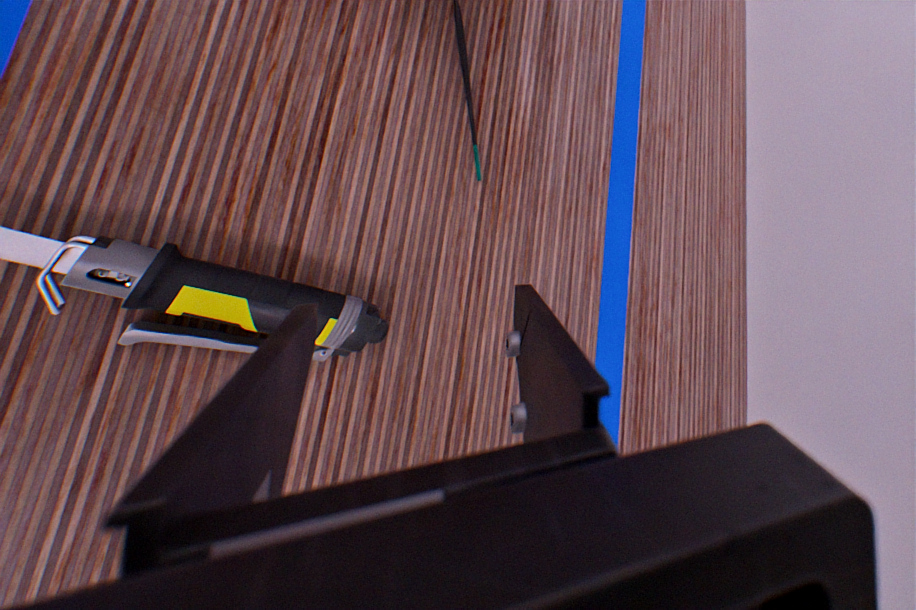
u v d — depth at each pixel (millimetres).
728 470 63
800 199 550
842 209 511
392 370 342
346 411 322
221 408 73
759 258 574
